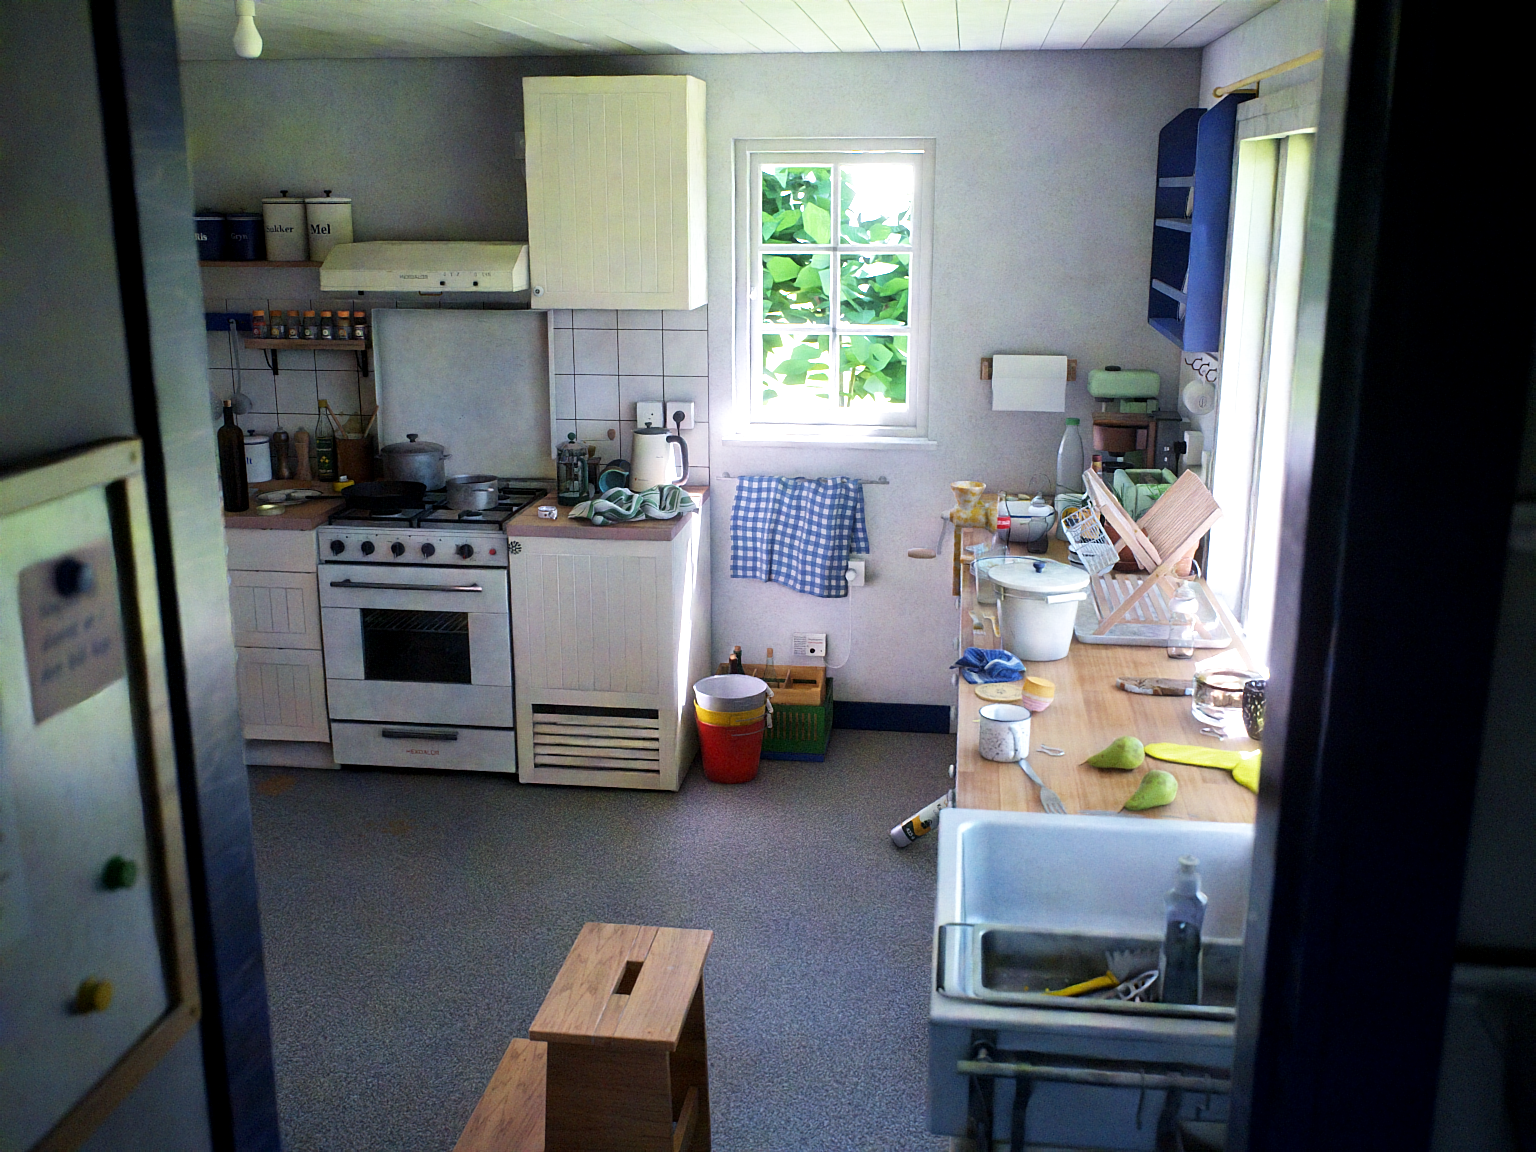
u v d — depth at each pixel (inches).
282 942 143.85
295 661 181.19
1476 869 34.93
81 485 33.57
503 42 166.77
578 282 177.94
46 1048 33.48
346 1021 130.20
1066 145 178.54
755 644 199.65
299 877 157.41
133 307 37.23
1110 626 127.22
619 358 192.11
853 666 198.55
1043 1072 67.32
